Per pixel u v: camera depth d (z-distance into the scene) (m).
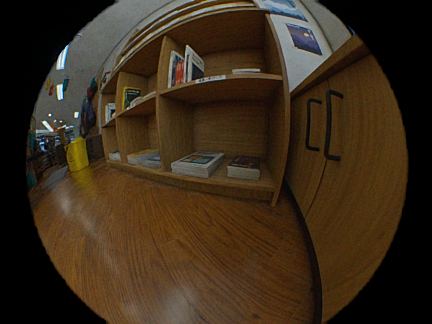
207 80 0.303
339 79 0.065
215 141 0.686
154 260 0.173
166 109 0.438
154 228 0.275
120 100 0.506
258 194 0.418
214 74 0.538
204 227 0.300
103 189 0.432
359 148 0.062
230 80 0.295
